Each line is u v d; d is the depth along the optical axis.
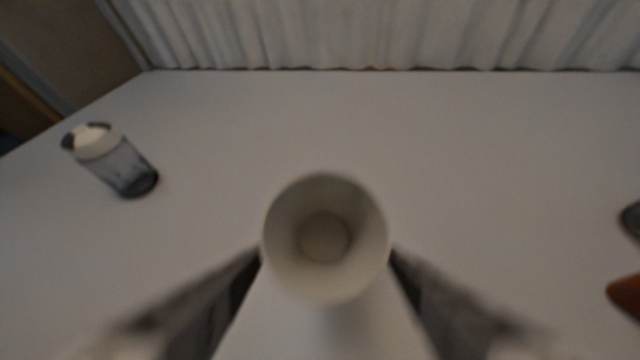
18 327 0.290
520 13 0.539
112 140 0.356
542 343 0.058
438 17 0.585
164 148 0.522
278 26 0.685
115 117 0.644
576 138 0.423
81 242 0.369
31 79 1.083
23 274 0.340
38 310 0.302
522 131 0.449
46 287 0.323
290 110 0.583
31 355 0.268
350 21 0.618
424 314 0.089
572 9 0.510
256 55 0.764
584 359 0.222
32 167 0.519
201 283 0.091
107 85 1.324
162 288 0.306
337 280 0.158
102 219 0.397
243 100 0.642
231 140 0.519
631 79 0.535
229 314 0.093
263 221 0.134
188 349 0.065
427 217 0.341
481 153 0.420
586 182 0.357
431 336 0.083
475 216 0.335
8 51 0.978
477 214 0.337
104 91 1.313
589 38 0.545
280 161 0.456
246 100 0.640
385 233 0.136
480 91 0.560
